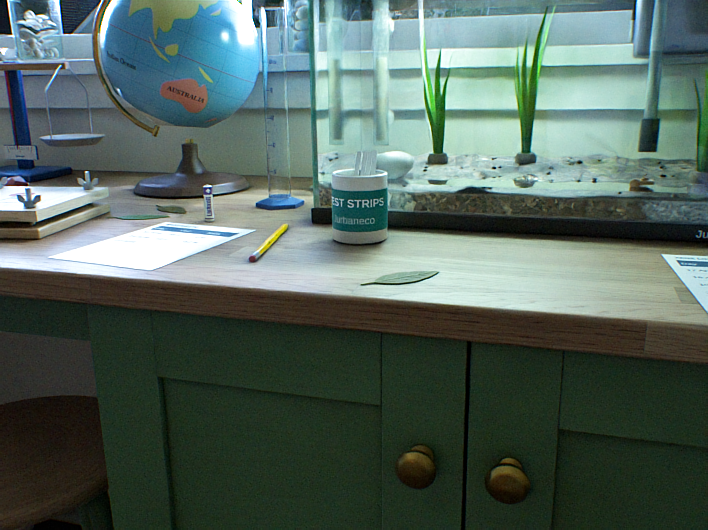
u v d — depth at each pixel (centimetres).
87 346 143.0
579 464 54.5
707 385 49.2
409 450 55.2
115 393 65.7
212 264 63.5
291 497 63.7
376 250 67.7
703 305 50.2
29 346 147.8
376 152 72.6
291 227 78.6
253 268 62.0
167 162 126.0
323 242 71.3
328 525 63.3
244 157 121.2
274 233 72.7
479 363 53.9
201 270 61.6
